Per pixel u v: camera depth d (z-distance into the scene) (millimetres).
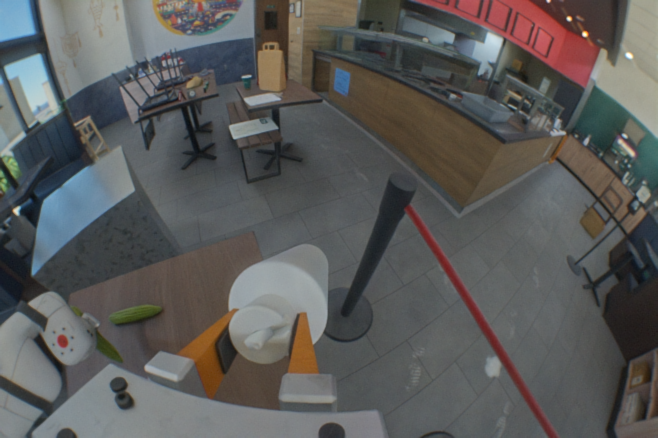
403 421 819
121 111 3093
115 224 603
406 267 1476
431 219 1810
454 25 4165
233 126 1771
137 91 2576
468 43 6245
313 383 54
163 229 940
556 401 690
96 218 522
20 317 80
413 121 1998
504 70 4146
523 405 756
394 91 2063
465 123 1488
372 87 2340
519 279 1425
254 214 1695
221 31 3350
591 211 1974
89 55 1859
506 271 1479
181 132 2619
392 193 477
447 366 1018
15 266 449
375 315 1237
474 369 987
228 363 82
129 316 390
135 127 2848
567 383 753
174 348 397
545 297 1295
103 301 420
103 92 2562
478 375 958
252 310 87
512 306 1264
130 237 684
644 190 619
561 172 3239
